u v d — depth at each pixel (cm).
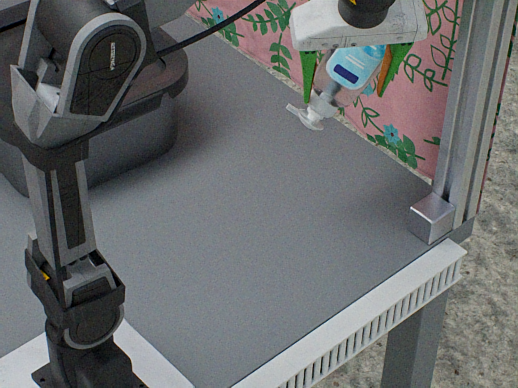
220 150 147.2
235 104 154.0
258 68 159.8
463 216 139.0
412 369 153.7
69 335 106.8
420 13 115.1
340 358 127.8
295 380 123.7
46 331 112.1
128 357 111.9
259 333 125.4
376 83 143.1
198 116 152.0
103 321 107.9
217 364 122.2
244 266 132.6
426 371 157.2
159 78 139.1
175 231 136.5
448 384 221.4
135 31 90.0
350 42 114.7
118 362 110.7
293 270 132.3
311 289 130.3
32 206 102.1
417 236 136.7
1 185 141.5
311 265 133.0
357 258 133.9
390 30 113.5
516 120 279.6
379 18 111.1
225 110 153.0
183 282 130.6
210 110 152.9
